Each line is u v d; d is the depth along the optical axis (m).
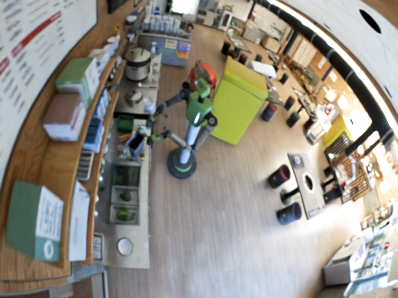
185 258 1.880
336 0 0.421
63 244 0.413
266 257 2.133
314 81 7.668
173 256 1.852
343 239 2.679
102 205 1.211
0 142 0.219
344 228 2.906
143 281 1.543
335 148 3.988
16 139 0.321
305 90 7.116
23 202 0.283
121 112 1.827
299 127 4.632
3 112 0.227
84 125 0.742
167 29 3.579
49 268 0.422
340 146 3.754
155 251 1.820
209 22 7.099
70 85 0.639
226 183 2.713
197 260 1.904
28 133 0.420
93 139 0.958
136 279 1.528
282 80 6.015
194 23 7.133
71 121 0.599
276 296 1.742
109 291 1.299
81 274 0.823
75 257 0.494
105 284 1.331
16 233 0.210
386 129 0.844
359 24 0.385
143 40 3.401
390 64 0.287
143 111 1.928
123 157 1.526
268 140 3.683
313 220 2.783
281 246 2.295
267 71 4.296
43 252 0.276
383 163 3.153
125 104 1.903
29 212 0.283
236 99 2.465
